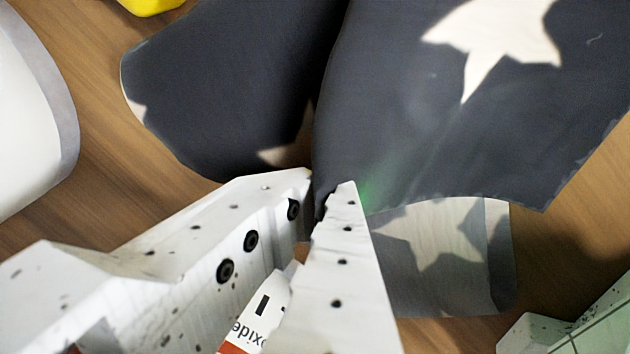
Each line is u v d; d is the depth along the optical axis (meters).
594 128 0.122
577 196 0.137
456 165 0.129
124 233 0.217
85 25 0.155
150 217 0.204
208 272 0.074
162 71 0.117
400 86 0.100
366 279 0.068
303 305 0.063
